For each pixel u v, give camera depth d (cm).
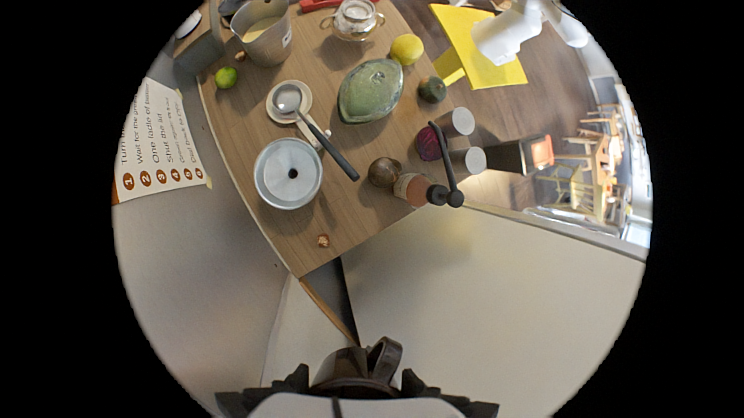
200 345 10.6
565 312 23.8
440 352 32.6
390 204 48.0
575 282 27.1
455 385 24.4
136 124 9.3
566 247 36.0
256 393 6.8
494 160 148.7
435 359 31.6
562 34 22.5
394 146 46.1
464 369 26.6
